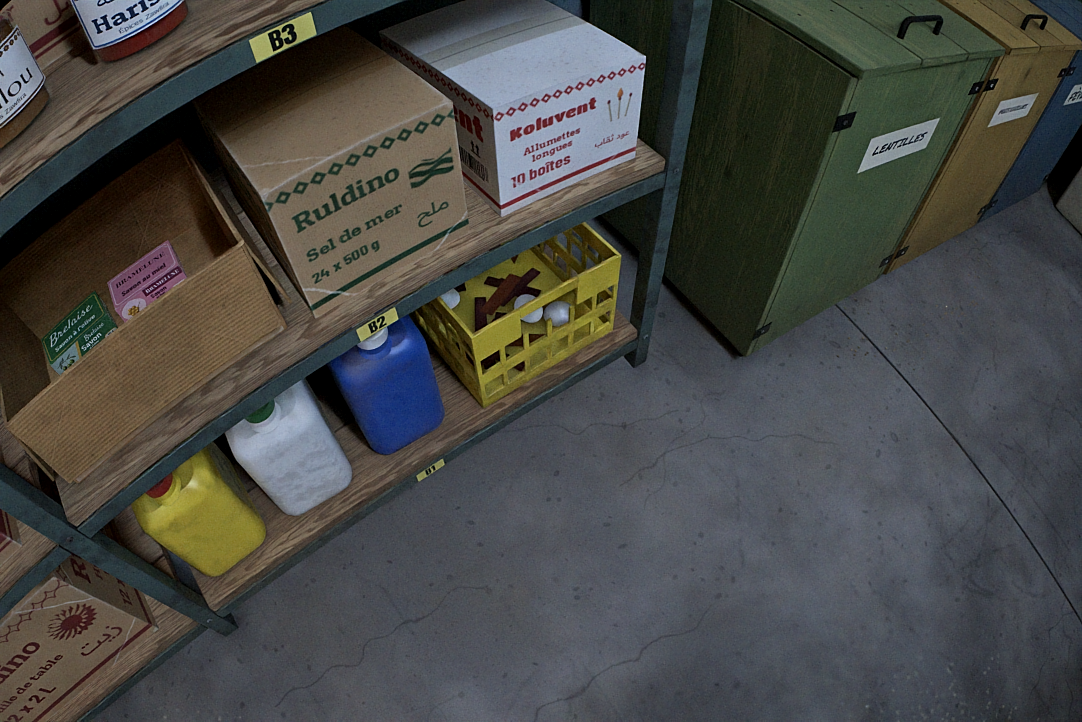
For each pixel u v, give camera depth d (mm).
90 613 863
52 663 879
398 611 1165
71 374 545
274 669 1138
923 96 726
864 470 1237
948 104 778
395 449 1094
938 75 688
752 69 738
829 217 930
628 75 643
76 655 913
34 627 786
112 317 722
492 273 1203
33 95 297
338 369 896
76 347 684
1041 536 1204
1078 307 1383
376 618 1162
